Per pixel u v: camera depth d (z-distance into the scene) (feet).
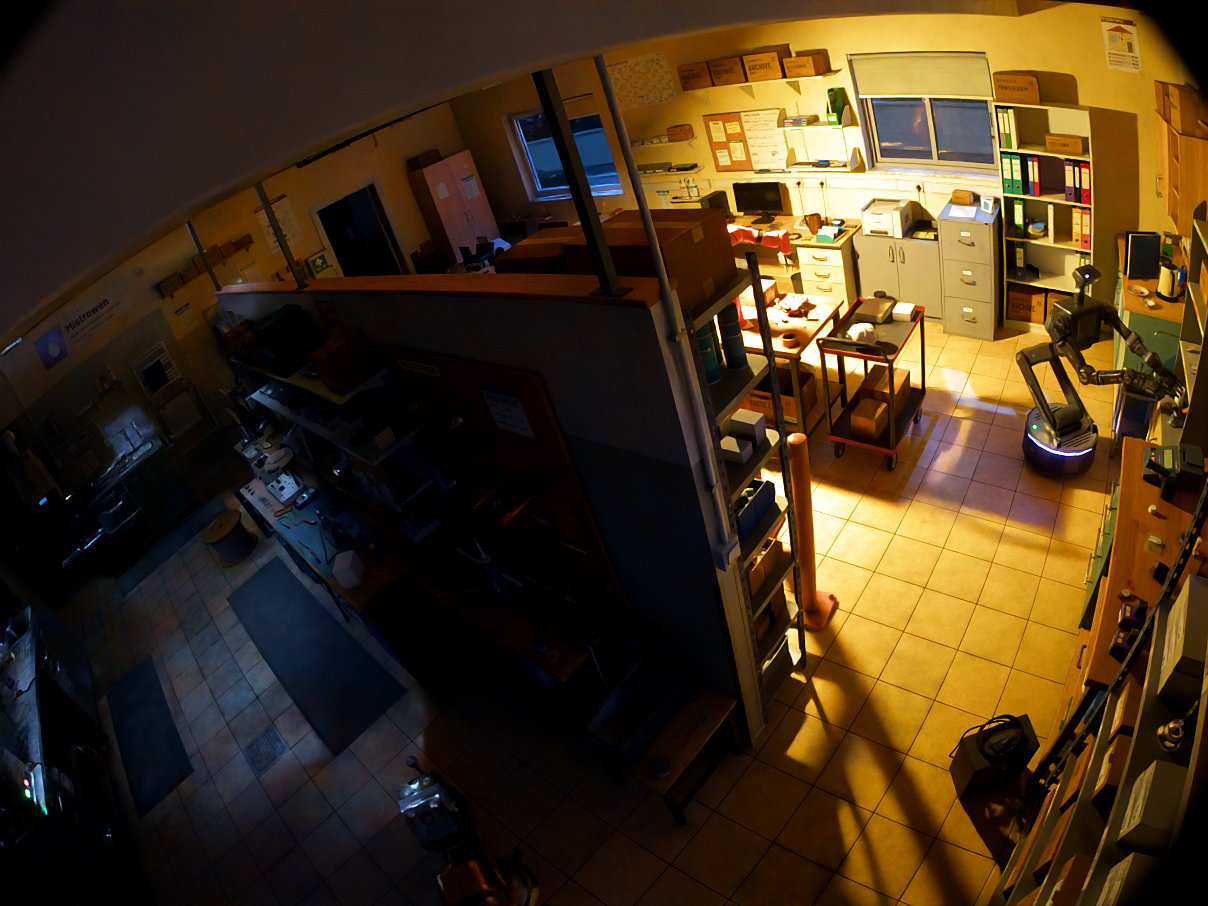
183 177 0.953
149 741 10.883
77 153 0.772
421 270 26.003
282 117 1.063
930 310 15.373
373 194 24.247
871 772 7.167
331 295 8.335
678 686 7.236
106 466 18.076
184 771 10.017
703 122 18.247
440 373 7.108
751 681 7.329
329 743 10.090
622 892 6.825
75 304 16.124
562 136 3.951
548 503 7.235
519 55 1.430
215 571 15.972
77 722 10.695
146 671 12.991
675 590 6.717
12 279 0.741
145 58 0.803
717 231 5.156
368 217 25.643
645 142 19.656
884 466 11.922
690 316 4.911
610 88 3.601
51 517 16.310
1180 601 2.960
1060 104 10.144
